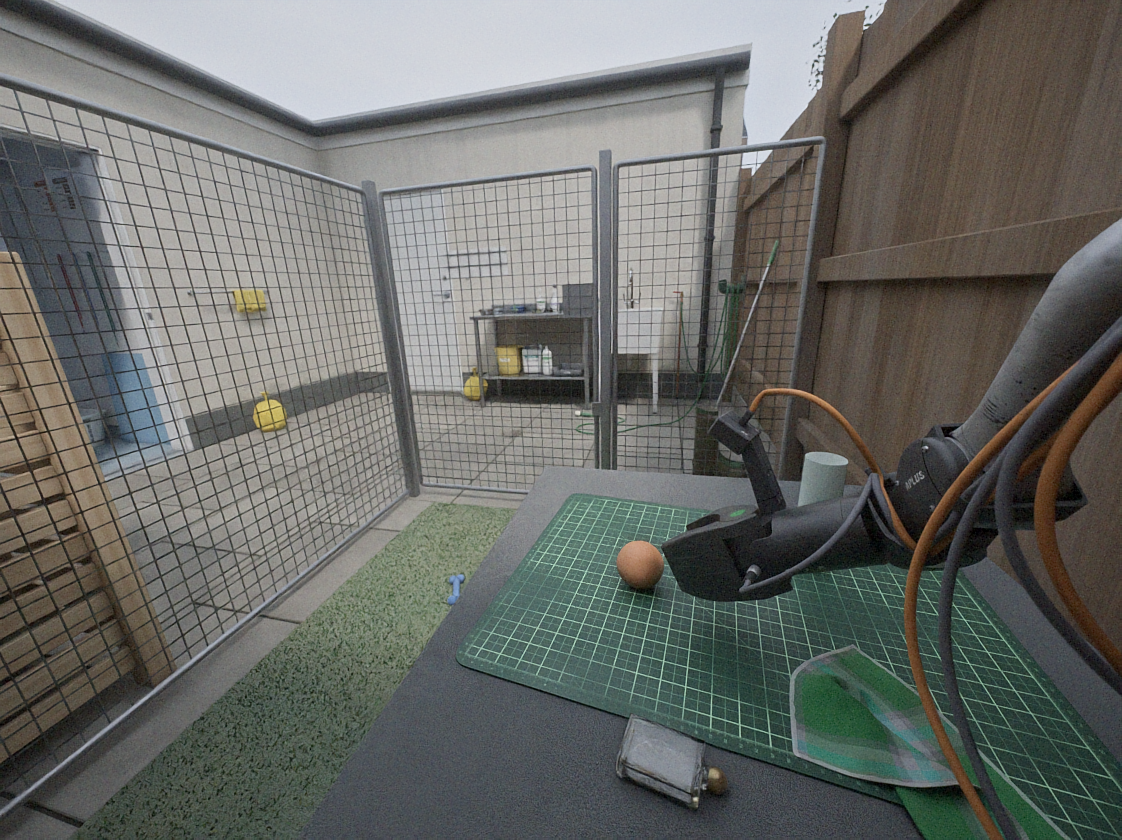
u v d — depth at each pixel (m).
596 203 1.706
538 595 0.591
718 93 3.298
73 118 2.570
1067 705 0.410
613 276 1.766
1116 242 0.214
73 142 2.576
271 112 3.699
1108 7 0.637
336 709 1.155
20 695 0.923
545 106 3.696
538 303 4.113
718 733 0.399
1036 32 0.768
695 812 0.343
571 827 0.337
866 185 1.414
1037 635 0.494
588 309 1.850
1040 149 0.749
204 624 1.486
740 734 0.397
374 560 1.800
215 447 3.345
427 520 2.110
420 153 4.099
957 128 0.975
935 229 1.041
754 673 0.458
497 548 0.710
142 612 1.209
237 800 0.953
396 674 1.254
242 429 3.679
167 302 3.091
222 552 1.915
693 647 0.495
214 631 1.452
